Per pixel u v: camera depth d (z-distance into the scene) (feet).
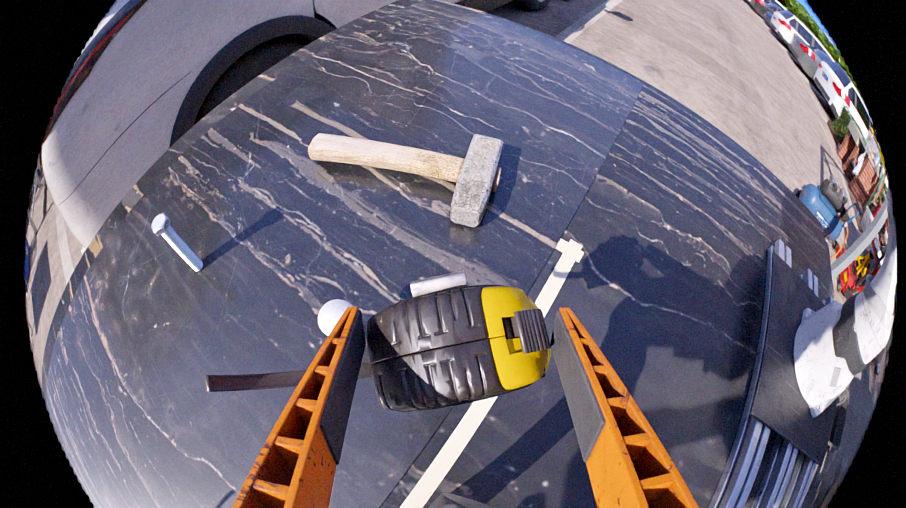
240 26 2.441
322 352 0.353
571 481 1.102
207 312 1.257
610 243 1.573
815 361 1.046
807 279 1.478
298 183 1.582
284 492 0.207
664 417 1.220
